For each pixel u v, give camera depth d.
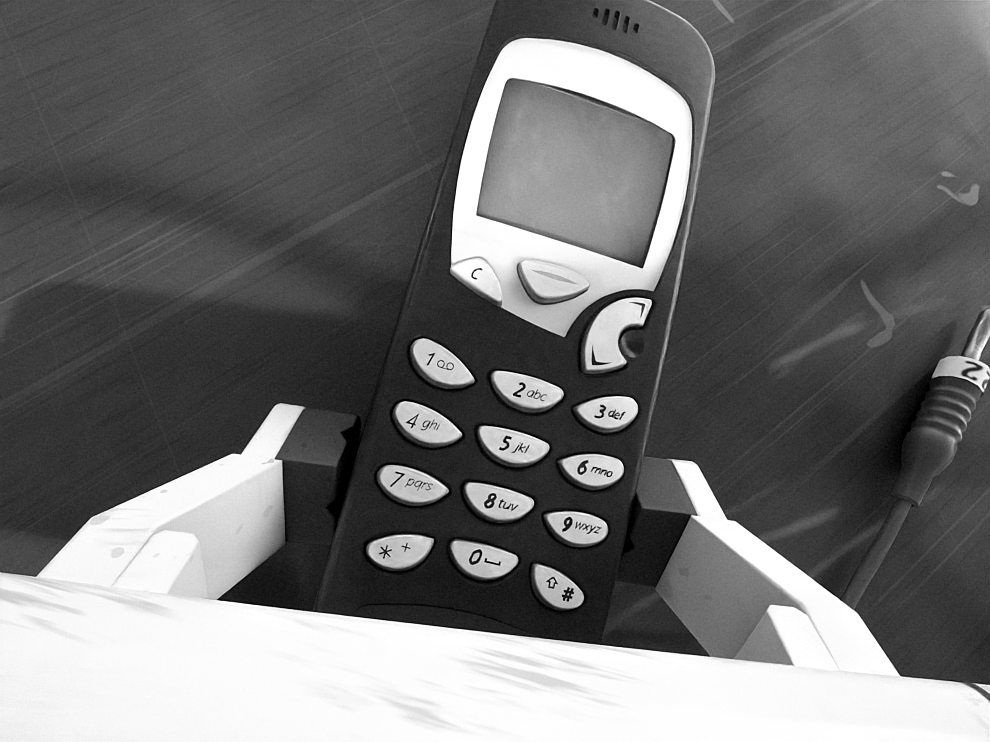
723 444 0.117
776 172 0.131
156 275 0.104
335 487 0.081
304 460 0.079
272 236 0.109
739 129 0.131
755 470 0.118
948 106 0.144
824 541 0.118
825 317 0.127
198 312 0.104
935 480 0.125
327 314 0.108
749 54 0.135
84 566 0.056
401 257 0.112
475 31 0.124
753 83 0.134
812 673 0.052
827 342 0.126
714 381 0.119
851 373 0.125
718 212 0.126
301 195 0.111
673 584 0.087
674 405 0.117
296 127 0.113
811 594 0.070
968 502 0.125
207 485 0.070
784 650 0.062
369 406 0.107
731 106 0.132
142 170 0.107
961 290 0.134
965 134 0.143
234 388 0.103
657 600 0.110
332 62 0.117
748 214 0.128
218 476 0.072
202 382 0.102
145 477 0.098
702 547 0.081
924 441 0.117
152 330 0.102
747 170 0.130
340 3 0.119
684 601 0.086
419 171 0.116
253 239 0.108
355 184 0.113
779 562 0.075
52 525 0.095
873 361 0.127
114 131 0.107
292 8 0.117
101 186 0.105
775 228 0.128
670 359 0.119
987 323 0.126
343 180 0.113
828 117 0.136
